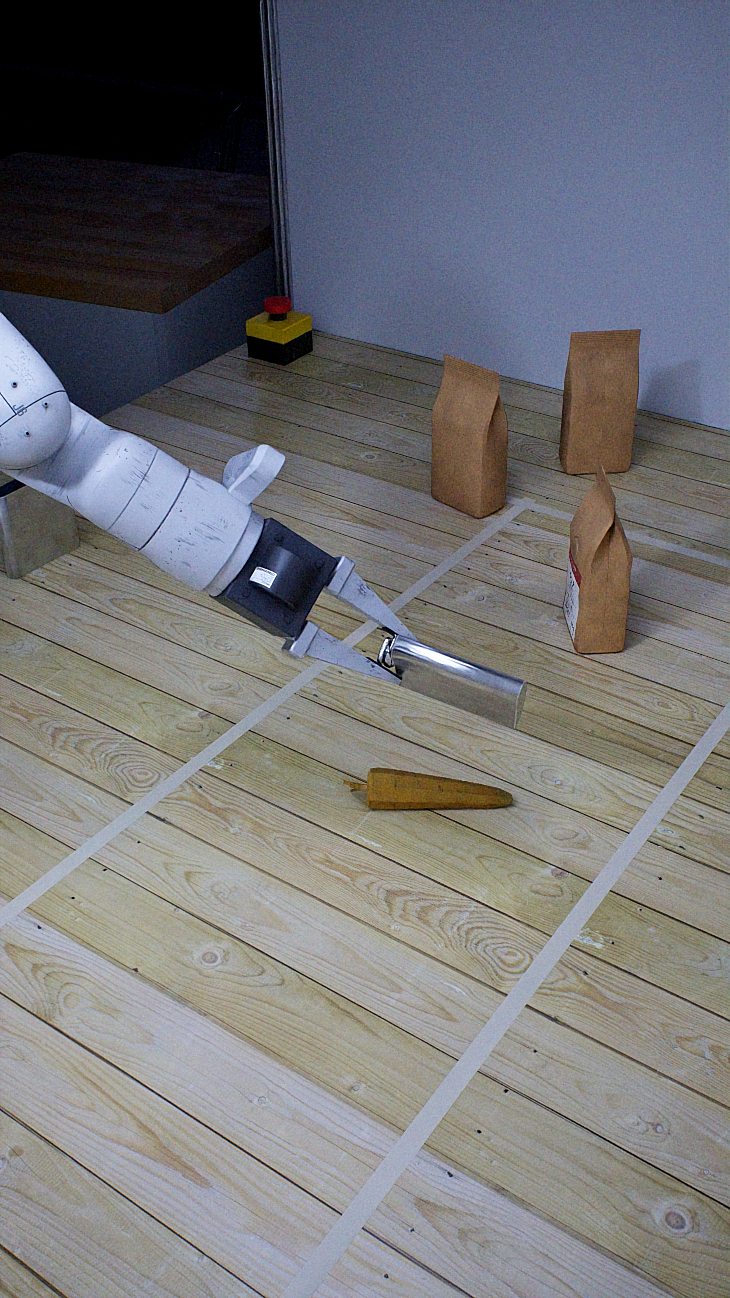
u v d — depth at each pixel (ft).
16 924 3.167
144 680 3.988
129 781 3.597
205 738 3.746
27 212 7.887
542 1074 2.772
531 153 5.227
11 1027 2.910
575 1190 2.548
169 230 7.516
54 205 7.995
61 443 2.817
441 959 3.042
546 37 4.957
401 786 3.418
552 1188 2.553
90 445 2.979
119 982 3.009
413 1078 2.772
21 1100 2.751
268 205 7.879
